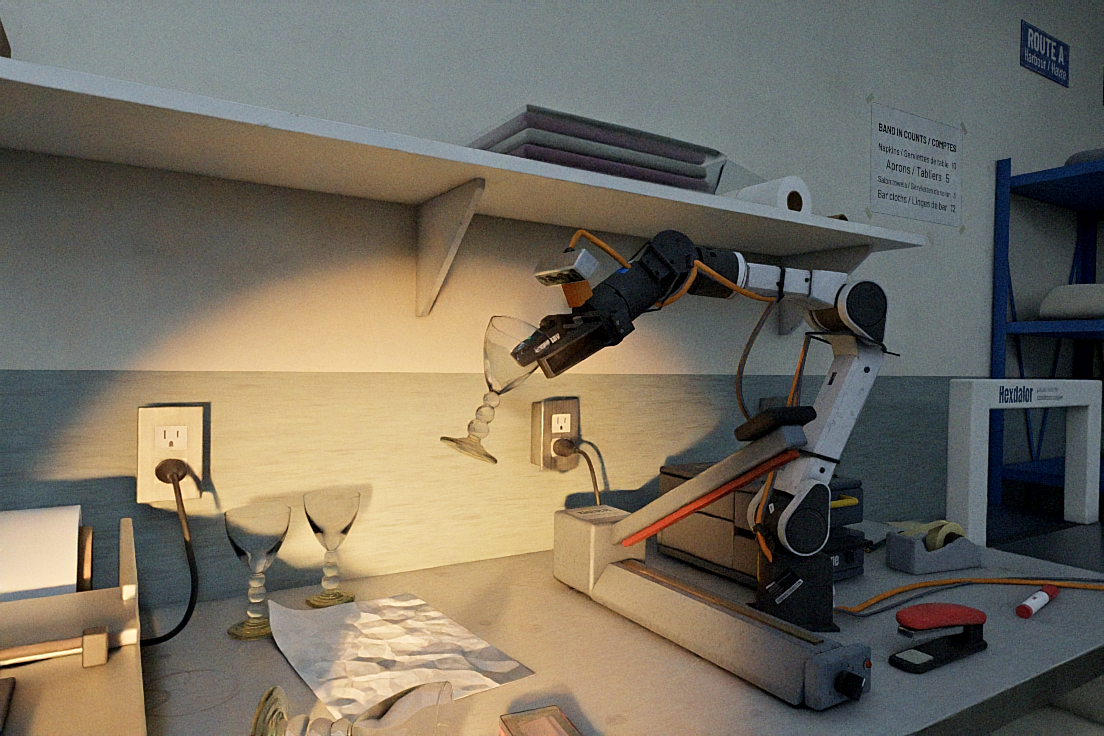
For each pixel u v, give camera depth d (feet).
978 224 6.270
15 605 1.823
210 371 2.998
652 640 2.671
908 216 5.693
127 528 2.457
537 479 3.877
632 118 4.177
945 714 2.148
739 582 3.396
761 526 2.880
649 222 3.765
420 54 3.468
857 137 5.323
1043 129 6.874
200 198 2.964
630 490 4.226
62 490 2.730
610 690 2.260
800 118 4.974
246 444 3.080
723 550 3.419
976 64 6.198
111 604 1.847
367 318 3.354
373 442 3.382
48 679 1.518
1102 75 7.549
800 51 4.959
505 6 3.712
